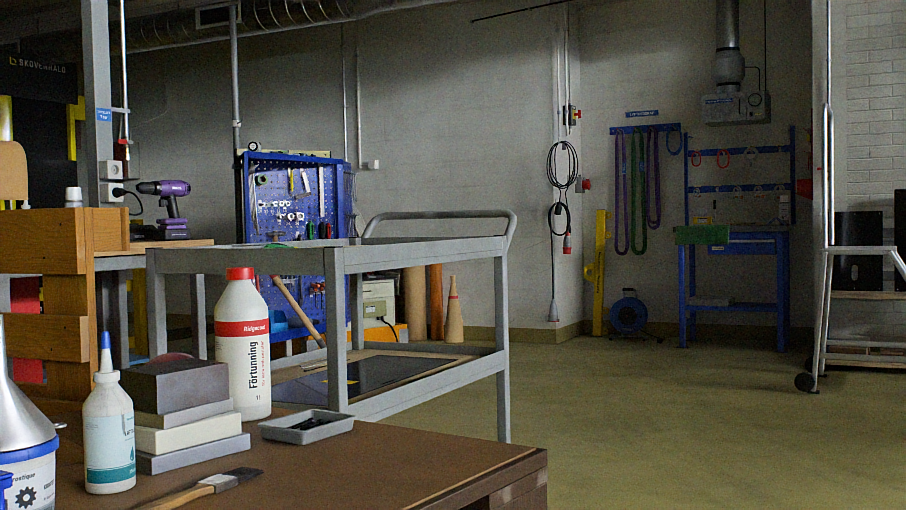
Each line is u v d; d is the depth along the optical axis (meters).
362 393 1.987
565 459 3.409
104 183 3.408
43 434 0.885
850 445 3.517
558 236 6.538
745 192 6.443
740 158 6.449
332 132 7.327
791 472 3.173
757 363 5.462
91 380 1.894
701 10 6.530
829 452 3.423
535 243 6.530
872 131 5.455
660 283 6.764
